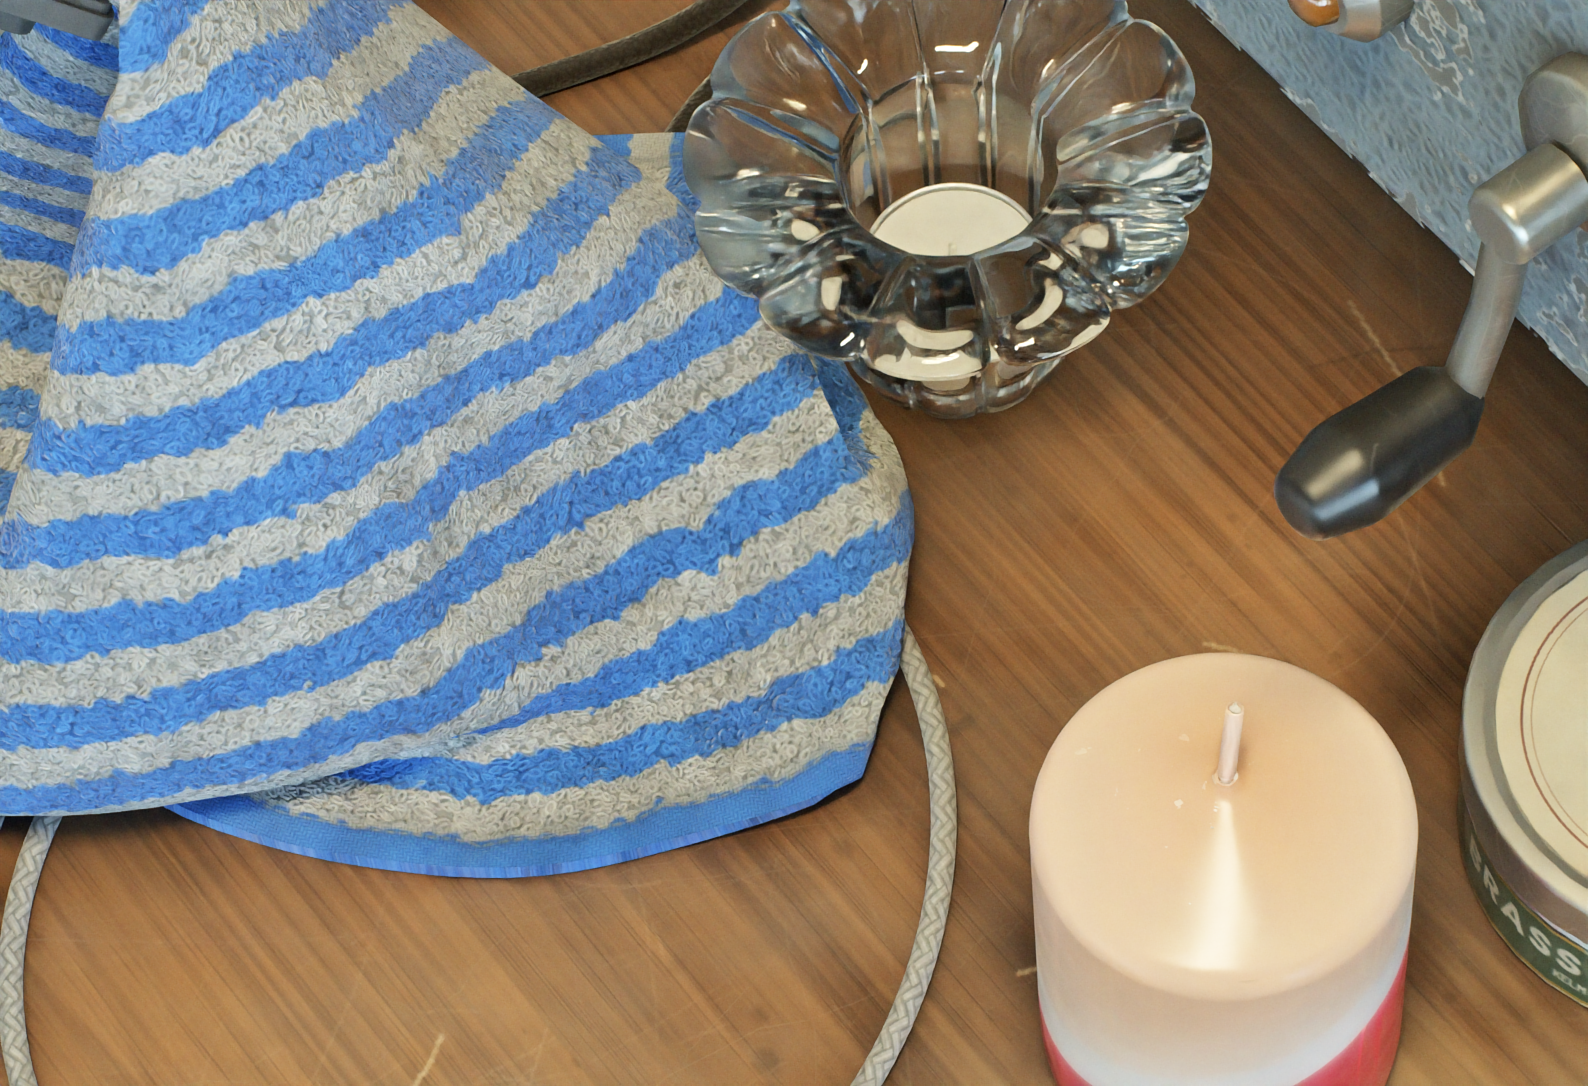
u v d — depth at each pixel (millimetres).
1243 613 973
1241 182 1029
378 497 913
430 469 922
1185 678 864
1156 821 844
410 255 899
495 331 921
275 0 879
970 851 949
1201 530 984
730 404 960
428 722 938
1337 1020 857
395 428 911
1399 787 852
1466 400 772
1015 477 994
